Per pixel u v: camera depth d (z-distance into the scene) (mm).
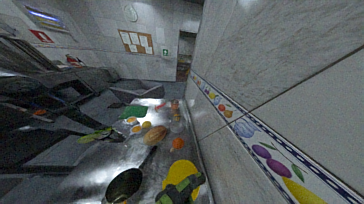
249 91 130
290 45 86
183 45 5077
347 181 57
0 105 227
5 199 588
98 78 1853
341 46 60
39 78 1018
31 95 295
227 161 175
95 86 1785
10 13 1115
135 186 255
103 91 2149
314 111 71
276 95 98
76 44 1887
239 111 148
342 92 59
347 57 59
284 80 90
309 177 72
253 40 126
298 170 79
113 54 2382
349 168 56
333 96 62
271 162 100
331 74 64
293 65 84
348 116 57
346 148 57
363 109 53
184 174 256
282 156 90
